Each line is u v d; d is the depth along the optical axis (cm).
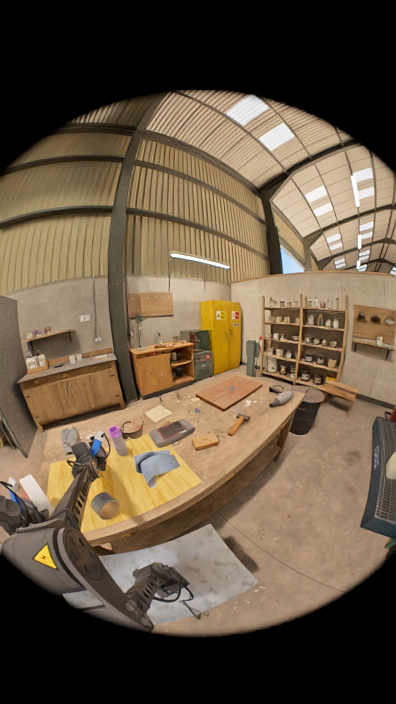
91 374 193.0
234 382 133.1
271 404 92.9
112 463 54.9
